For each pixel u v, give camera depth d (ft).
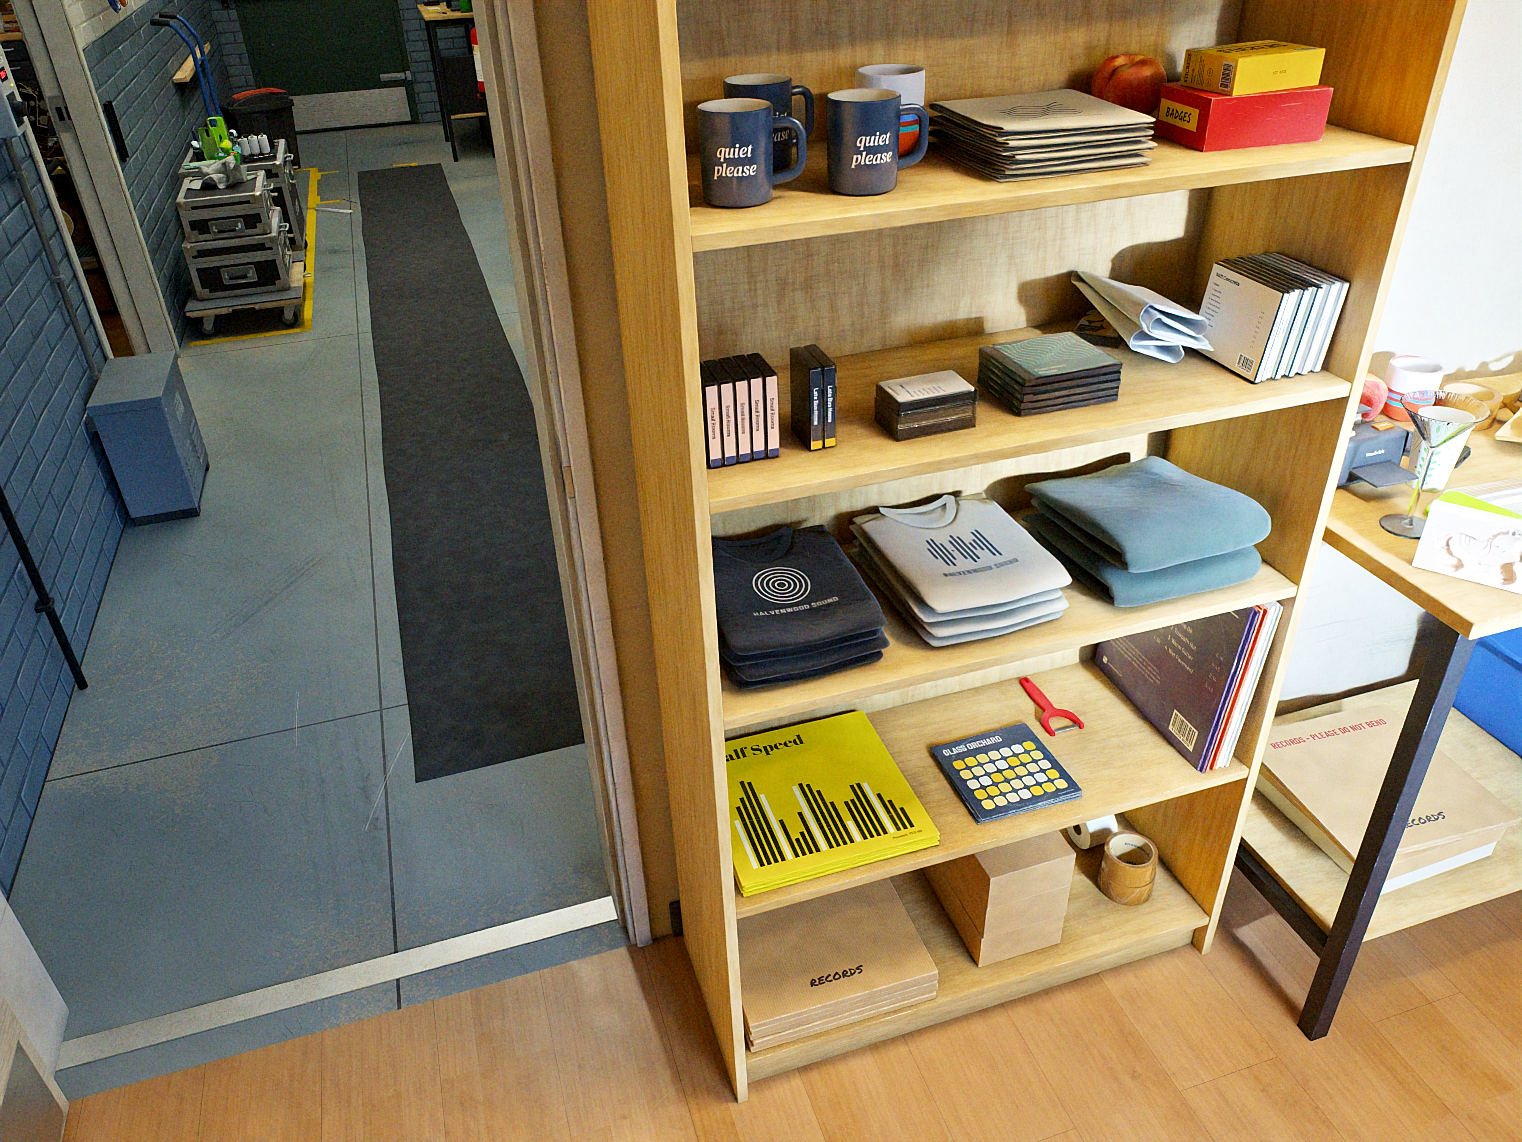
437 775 8.479
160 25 18.494
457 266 19.126
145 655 9.918
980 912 6.321
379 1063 6.466
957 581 5.151
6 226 10.163
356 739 8.872
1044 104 4.432
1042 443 4.544
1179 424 4.717
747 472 4.381
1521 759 7.239
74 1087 6.399
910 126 4.390
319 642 10.000
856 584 5.142
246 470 12.914
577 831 7.957
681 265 3.697
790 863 5.533
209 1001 6.858
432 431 13.599
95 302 18.182
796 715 6.440
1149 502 5.461
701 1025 6.608
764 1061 6.080
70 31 13.726
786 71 4.620
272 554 11.311
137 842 8.004
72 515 10.361
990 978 6.430
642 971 6.941
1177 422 4.709
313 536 11.589
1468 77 5.772
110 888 7.648
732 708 4.824
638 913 6.927
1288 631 5.605
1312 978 6.745
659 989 6.827
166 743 8.905
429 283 18.399
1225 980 6.753
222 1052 6.559
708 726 4.778
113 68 15.696
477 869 7.687
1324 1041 6.392
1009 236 5.318
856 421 4.739
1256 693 5.926
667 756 6.200
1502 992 6.623
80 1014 6.809
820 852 5.587
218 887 7.625
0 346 9.464
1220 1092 6.153
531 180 4.593
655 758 6.392
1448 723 7.552
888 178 3.992
